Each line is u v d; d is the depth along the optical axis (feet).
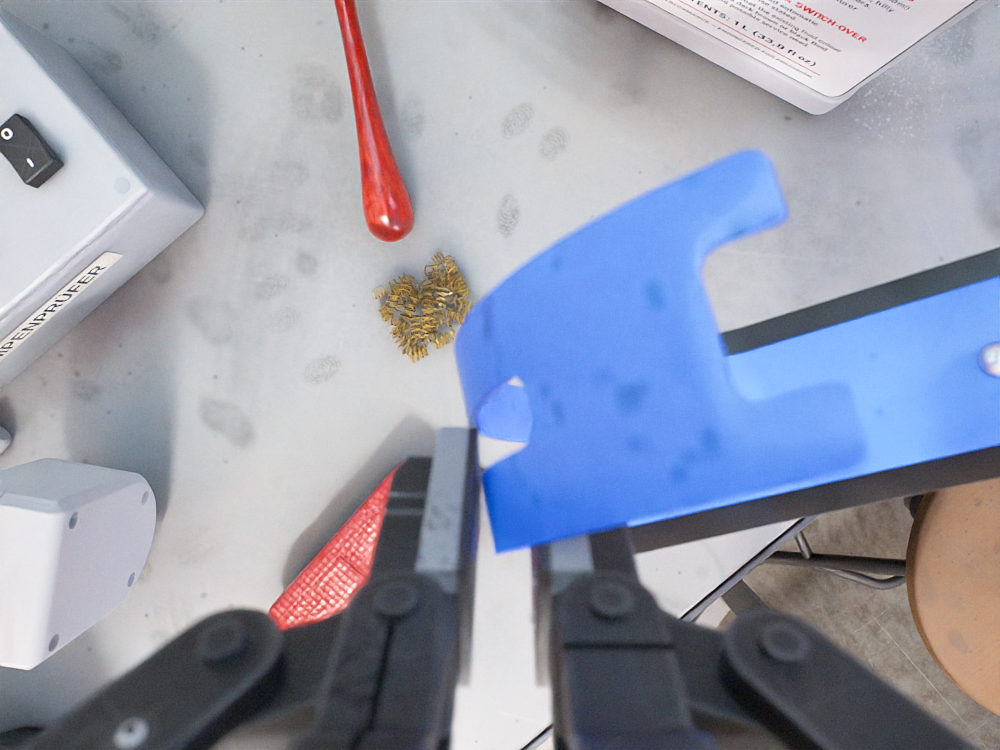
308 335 1.144
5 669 1.172
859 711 0.238
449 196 1.133
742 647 0.260
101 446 1.151
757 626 0.269
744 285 1.147
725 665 0.261
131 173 0.921
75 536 0.890
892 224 1.143
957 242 1.146
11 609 0.852
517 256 1.140
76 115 0.915
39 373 1.143
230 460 1.155
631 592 0.284
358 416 1.153
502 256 1.140
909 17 0.804
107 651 1.172
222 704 0.238
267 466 1.156
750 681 0.248
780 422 0.236
